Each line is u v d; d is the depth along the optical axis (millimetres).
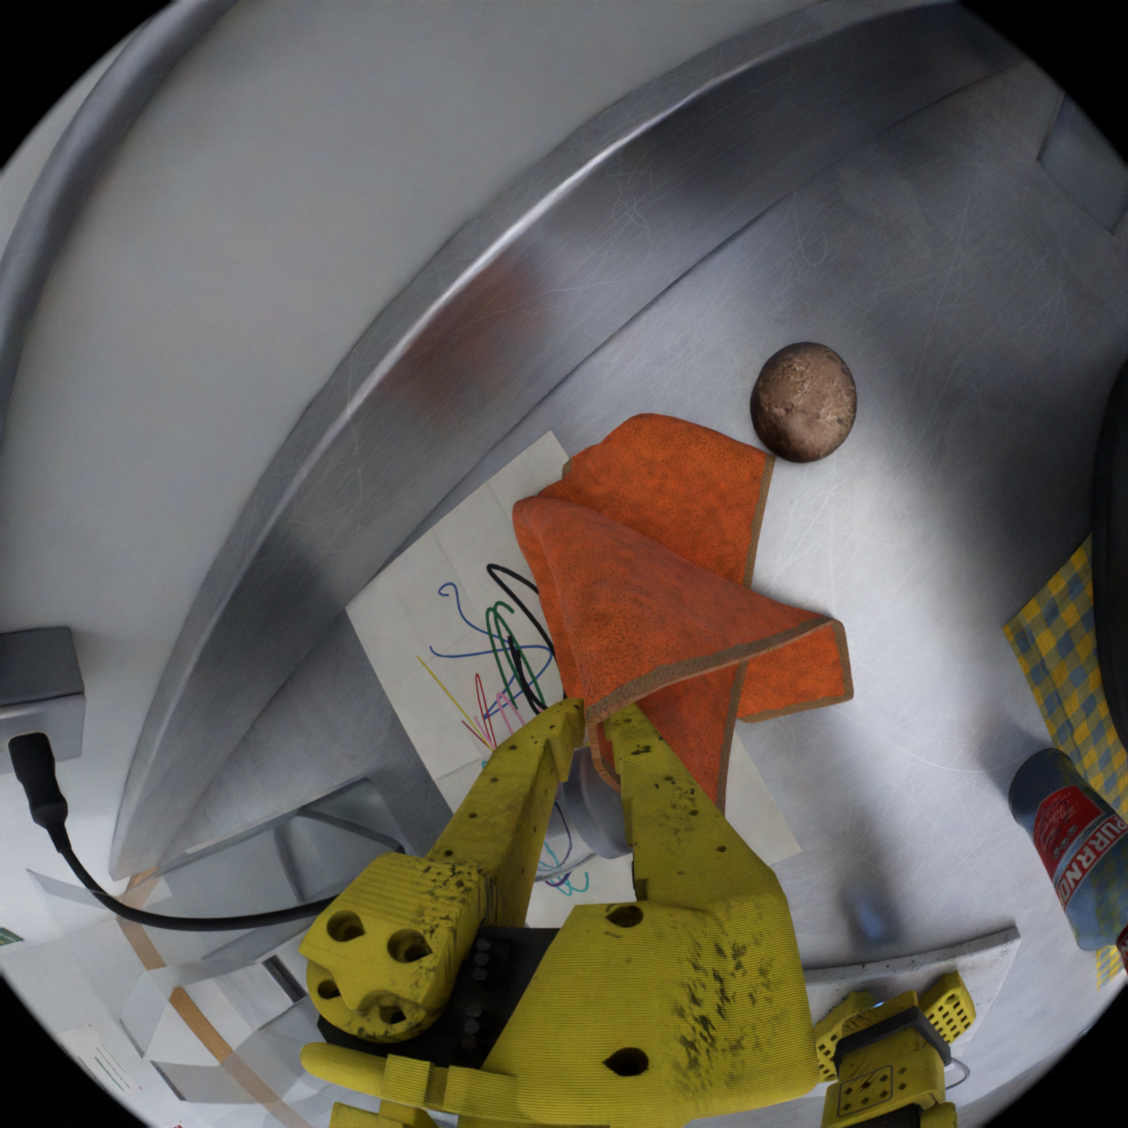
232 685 277
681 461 205
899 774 188
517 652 258
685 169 149
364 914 55
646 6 86
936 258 167
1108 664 132
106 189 56
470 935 57
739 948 51
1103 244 110
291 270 124
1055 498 153
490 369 200
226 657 246
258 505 190
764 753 213
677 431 204
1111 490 124
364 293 153
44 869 292
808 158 169
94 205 56
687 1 86
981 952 147
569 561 159
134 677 228
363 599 297
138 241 77
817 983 185
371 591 294
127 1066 443
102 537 145
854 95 130
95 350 91
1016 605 165
